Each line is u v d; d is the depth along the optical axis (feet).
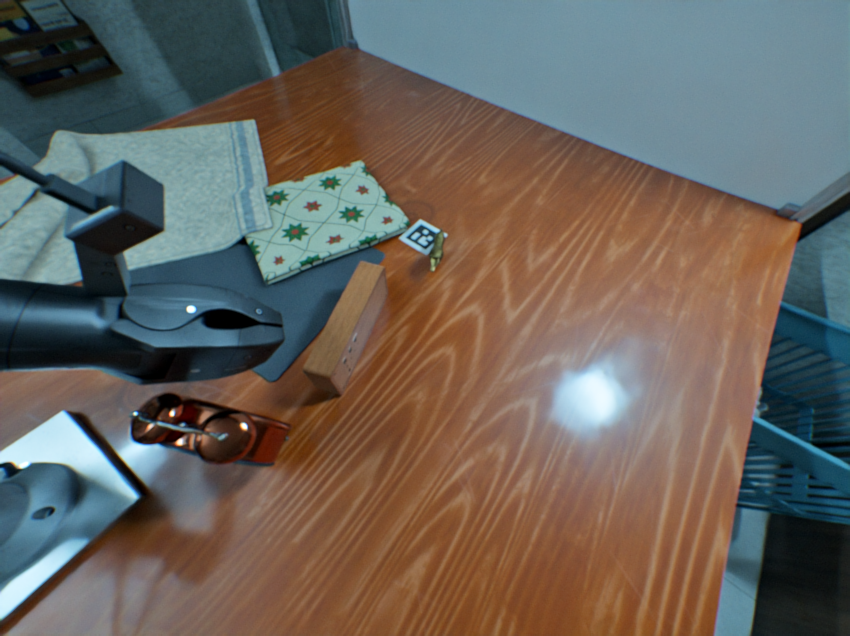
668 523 1.178
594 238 1.913
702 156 2.117
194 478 1.192
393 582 1.059
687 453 1.304
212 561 1.074
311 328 1.522
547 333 1.566
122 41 5.880
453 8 2.391
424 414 1.343
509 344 1.527
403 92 2.716
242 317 1.006
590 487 1.225
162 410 0.904
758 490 2.819
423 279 1.706
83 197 0.601
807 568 2.904
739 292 1.740
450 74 2.727
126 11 5.757
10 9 4.908
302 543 1.103
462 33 2.462
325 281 1.666
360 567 1.076
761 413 3.700
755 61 1.754
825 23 1.579
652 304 1.679
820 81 1.690
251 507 1.151
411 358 1.471
